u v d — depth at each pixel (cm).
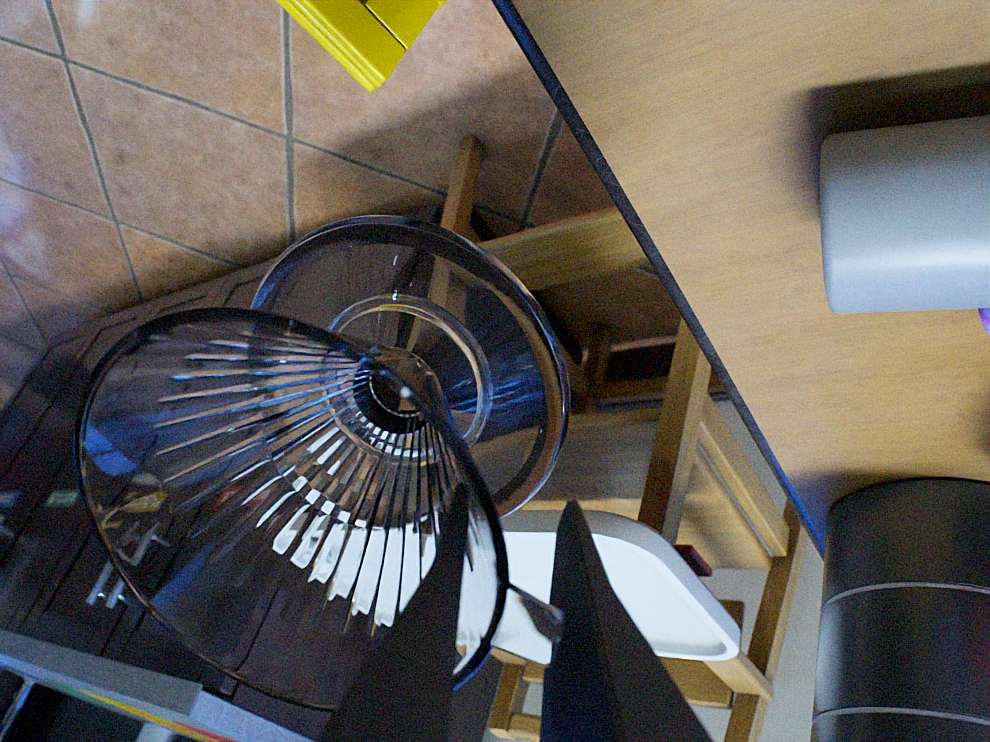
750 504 88.9
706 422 79.4
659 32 25.2
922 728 33.8
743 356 37.3
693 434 74.9
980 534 37.9
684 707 14.2
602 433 82.3
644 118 28.1
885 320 32.5
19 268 208.5
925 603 37.0
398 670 13.7
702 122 27.5
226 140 142.3
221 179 152.0
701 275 33.8
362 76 47.4
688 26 24.7
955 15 21.7
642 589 68.0
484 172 130.1
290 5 44.6
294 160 141.5
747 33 24.3
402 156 132.7
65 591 122.5
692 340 77.8
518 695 105.5
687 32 24.9
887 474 41.7
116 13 124.5
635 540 57.2
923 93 24.0
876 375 35.5
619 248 90.5
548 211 133.1
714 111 27.0
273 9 115.3
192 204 161.5
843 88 24.8
